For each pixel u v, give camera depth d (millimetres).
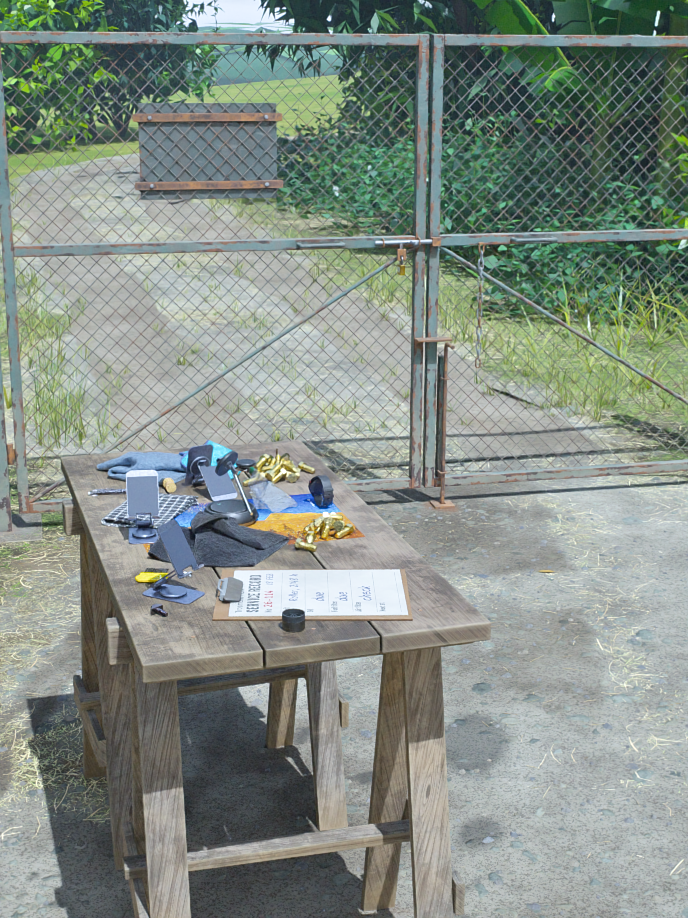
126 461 3030
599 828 3150
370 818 2726
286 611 2224
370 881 2800
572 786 3333
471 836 3116
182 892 2332
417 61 5000
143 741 2304
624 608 4427
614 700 3785
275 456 3055
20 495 5101
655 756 3479
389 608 2286
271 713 3460
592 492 5628
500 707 3742
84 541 3040
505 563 4824
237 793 3298
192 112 4898
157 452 3097
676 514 5355
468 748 3517
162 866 2321
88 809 3225
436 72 5010
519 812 3216
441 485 5427
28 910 2840
